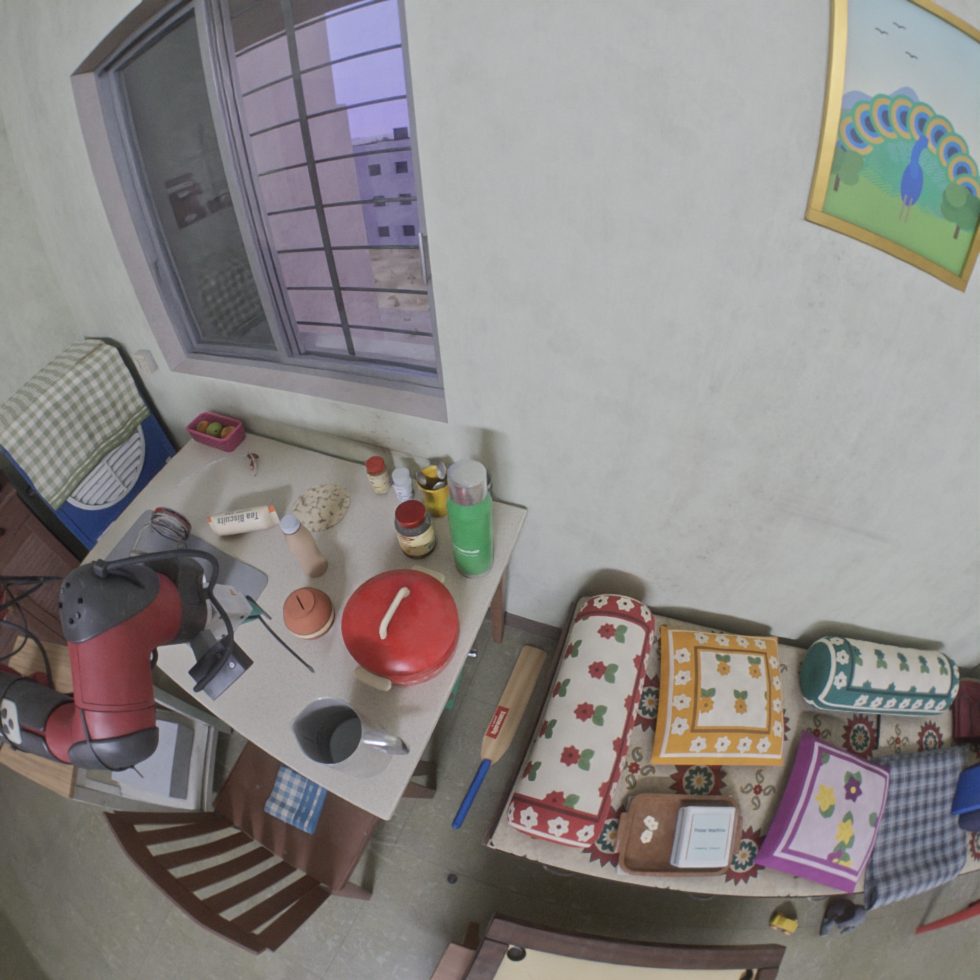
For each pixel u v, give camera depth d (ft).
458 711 4.530
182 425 5.162
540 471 3.142
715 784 2.517
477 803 3.768
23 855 2.172
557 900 2.918
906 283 1.175
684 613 3.714
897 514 1.974
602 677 2.744
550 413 2.728
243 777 2.839
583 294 2.068
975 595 1.896
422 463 3.620
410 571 2.669
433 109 1.581
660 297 1.902
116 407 4.362
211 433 4.122
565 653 3.168
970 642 2.186
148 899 2.472
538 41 1.186
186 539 3.220
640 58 1.101
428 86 1.490
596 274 1.959
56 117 1.881
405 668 2.230
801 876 1.665
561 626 4.818
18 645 2.435
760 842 2.070
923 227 0.940
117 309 3.829
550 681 3.377
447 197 1.931
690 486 2.664
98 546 3.310
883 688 2.237
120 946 1.813
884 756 2.149
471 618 2.795
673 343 2.046
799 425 1.997
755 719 2.558
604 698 2.634
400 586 2.544
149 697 0.955
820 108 0.896
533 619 4.949
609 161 1.517
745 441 2.244
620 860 2.166
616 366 2.294
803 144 1.055
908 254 1.057
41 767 1.720
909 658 2.292
